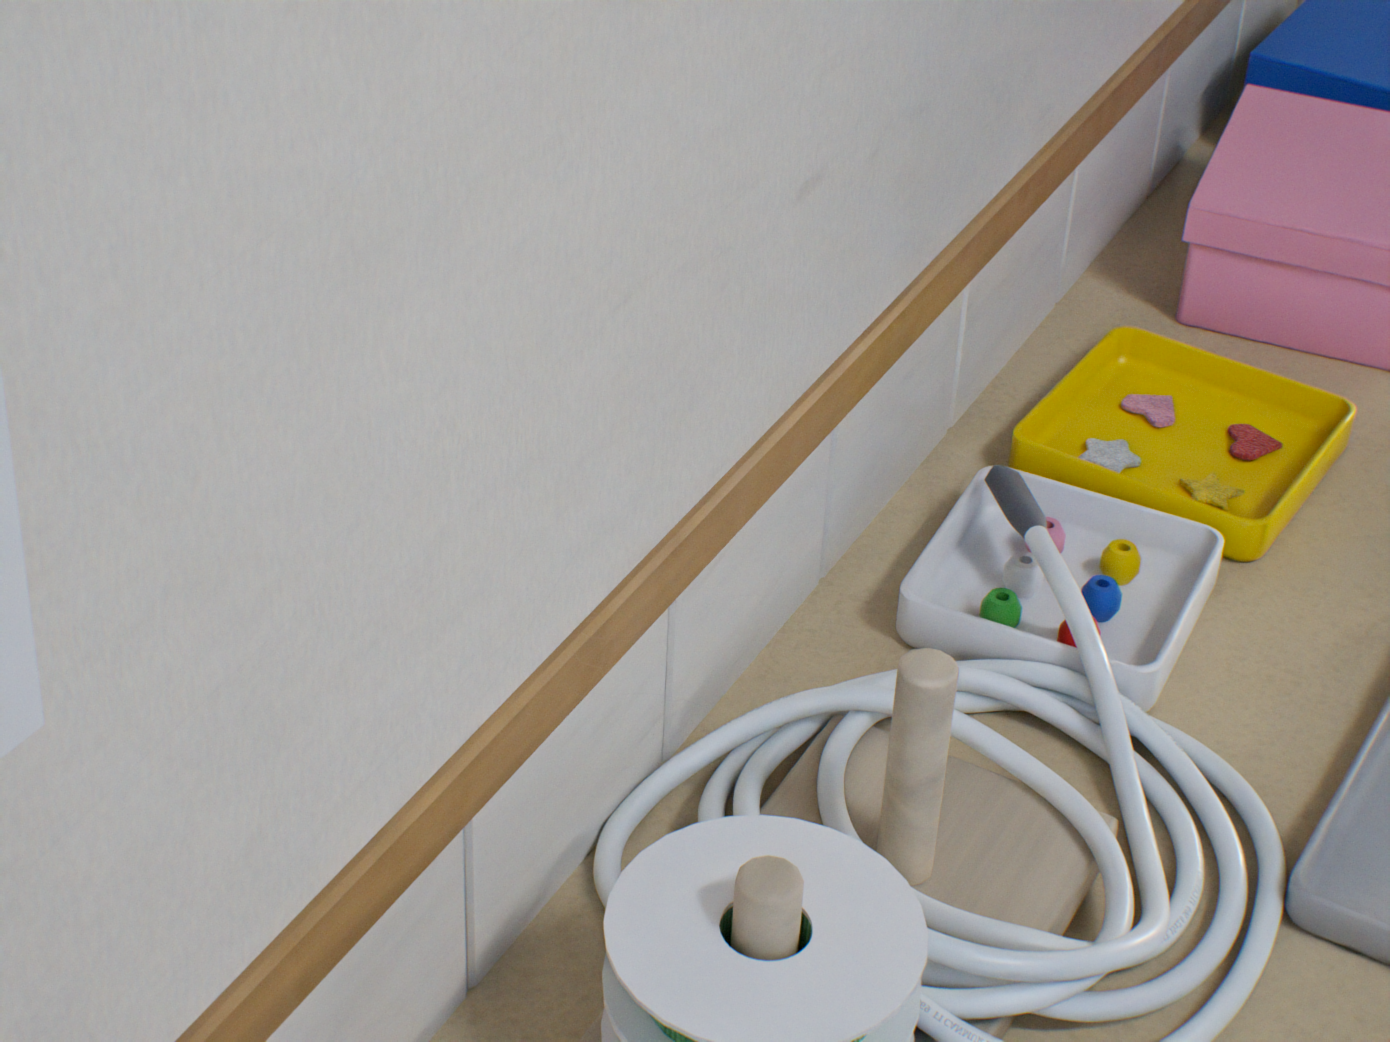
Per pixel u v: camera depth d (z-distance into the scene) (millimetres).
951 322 812
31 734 417
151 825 461
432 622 540
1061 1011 607
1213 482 817
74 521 409
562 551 591
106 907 456
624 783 672
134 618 434
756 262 645
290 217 439
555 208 531
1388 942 636
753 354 664
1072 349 897
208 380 431
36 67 364
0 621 397
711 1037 523
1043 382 877
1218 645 754
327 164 444
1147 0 914
